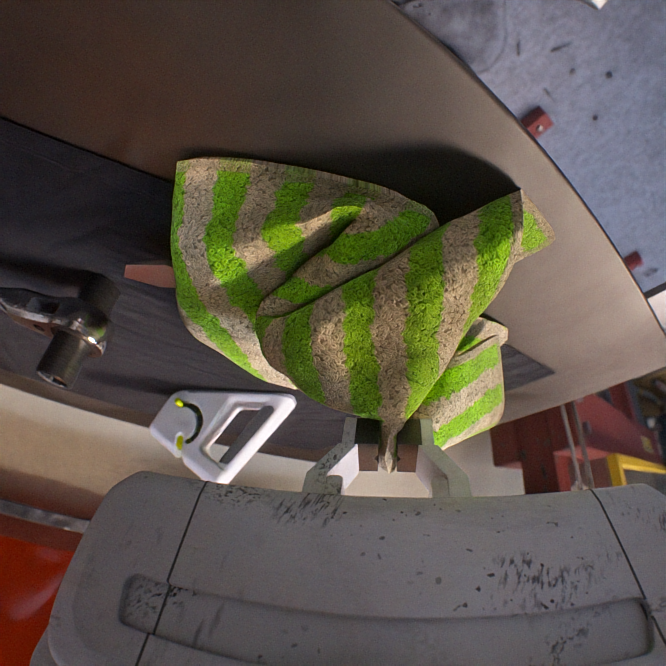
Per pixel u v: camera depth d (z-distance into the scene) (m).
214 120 0.104
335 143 0.113
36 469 0.416
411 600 0.074
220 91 0.096
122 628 0.066
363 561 0.085
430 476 0.128
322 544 0.090
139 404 0.374
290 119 0.105
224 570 0.084
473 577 0.077
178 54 0.084
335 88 0.096
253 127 0.108
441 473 0.119
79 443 0.472
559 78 0.708
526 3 0.566
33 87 0.084
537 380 0.282
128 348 0.250
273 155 0.117
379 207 0.121
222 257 0.122
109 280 0.177
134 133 0.106
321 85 0.095
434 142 0.110
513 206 0.110
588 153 0.883
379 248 0.122
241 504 0.103
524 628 0.065
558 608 0.065
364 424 0.145
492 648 0.062
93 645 0.061
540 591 0.070
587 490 0.095
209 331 0.159
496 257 0.112
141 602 0.075
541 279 0.169
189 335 0.229
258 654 0.066
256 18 0.077
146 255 0.161
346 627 0.071
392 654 0.065
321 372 0.133
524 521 0.089
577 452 0.534
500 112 0.098
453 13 0.616
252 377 0.285
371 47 0.084
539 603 0.068
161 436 0.295
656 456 0.897
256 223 0.117
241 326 0.157
